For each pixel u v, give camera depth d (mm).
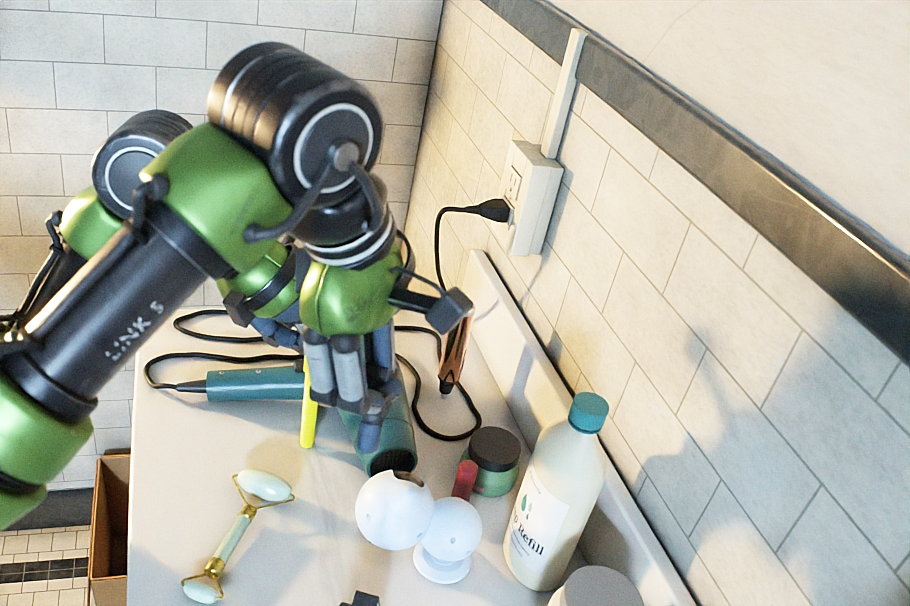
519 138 943
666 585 627
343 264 460
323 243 432
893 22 440
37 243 1222
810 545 505
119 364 373
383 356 539
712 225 601
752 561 560
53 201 1190
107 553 1501
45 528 1600
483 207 863
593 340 784
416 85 1271
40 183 1166
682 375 643
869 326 450
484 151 1053
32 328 356
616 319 741
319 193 380
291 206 385
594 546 739
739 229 571
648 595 650
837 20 481
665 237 661
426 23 1212
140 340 375
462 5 1121
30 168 1146
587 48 765
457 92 1150
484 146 1052
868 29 458
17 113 1091
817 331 499
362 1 1159
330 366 494
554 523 659
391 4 1176
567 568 746
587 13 793
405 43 1221
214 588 650
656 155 670
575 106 807
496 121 1010
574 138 811
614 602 596
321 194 394
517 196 854
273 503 726
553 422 678
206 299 1391
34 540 1569
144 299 363
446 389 910
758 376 554
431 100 1270
